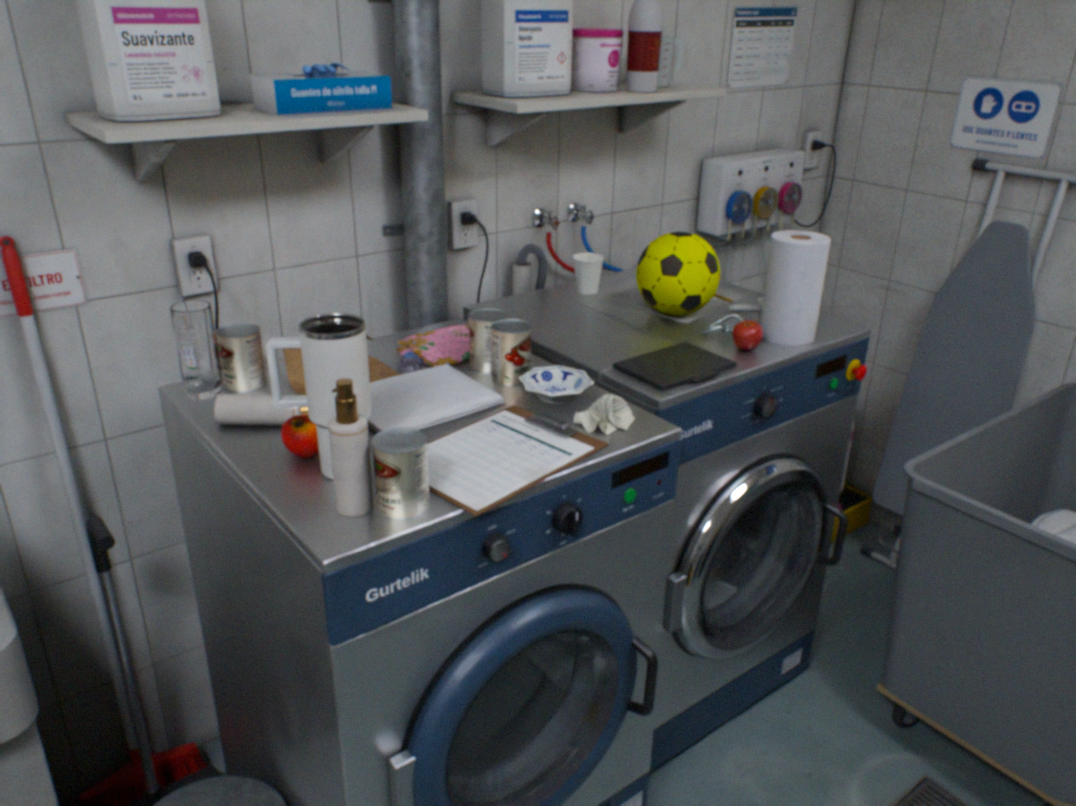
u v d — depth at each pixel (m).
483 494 1.379
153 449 1.945
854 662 2.620
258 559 1.472
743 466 1.983
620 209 2.549
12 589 1.866
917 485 2.028
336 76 1.715
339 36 1.885
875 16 2.825
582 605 1.547
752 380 1.883
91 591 1.883
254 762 1.884
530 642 1.488
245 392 1.717
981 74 2.618
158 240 1.801
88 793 2.005
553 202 2.389
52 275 1.702
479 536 1.385
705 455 1.881
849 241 3.093
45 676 1.976
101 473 1.893
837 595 2.908
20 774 1.413
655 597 1.751
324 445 1.397
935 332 2.769
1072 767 1.953
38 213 1.657
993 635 2.004
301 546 1.276
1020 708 2.006
